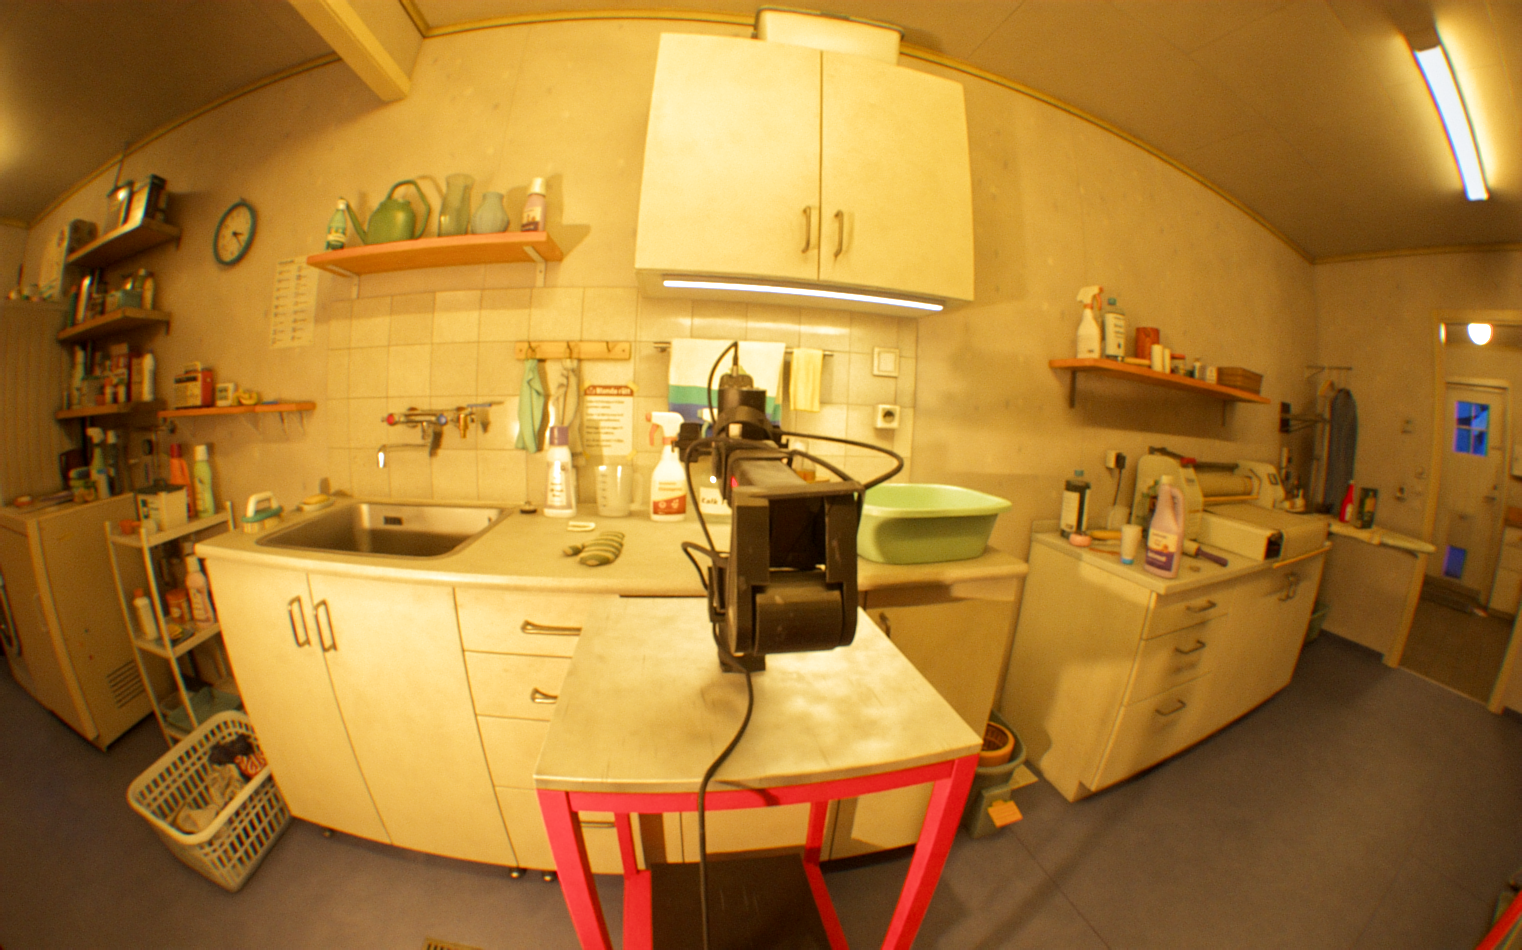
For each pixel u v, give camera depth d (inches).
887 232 43.10
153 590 28.66
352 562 29.13
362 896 28.01
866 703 20.61
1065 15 38.72
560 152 48.62
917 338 58.43
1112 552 53.77
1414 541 37.69
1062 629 56.68
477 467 51.59
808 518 14.43
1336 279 68.17
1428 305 41.38
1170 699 46.05
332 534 41.26
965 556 38.71
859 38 41.04
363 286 46.41
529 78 46.26
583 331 51.80
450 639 31.73
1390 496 57.21
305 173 41.93
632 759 16.18
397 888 30.90
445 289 48.58
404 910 28.62
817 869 35.82
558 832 14.85
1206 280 66.67
